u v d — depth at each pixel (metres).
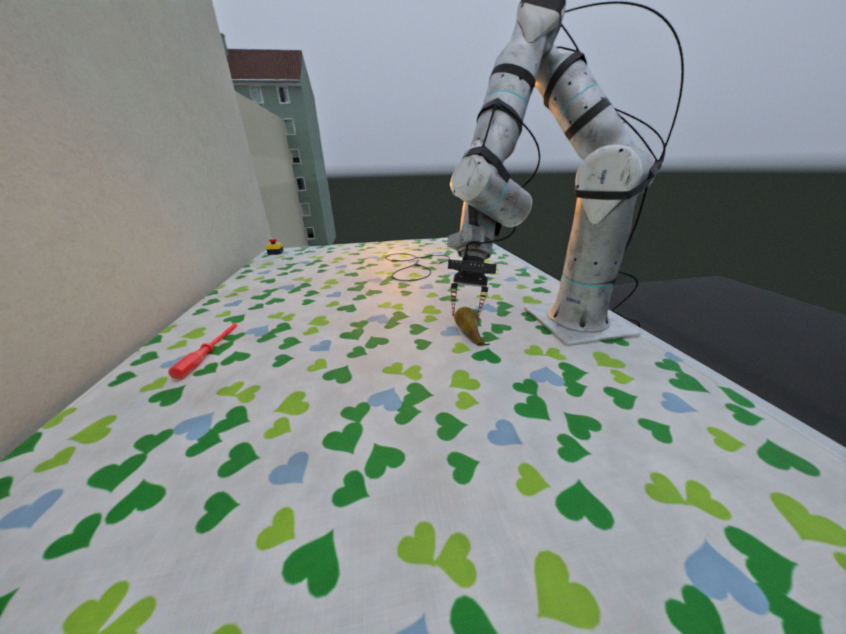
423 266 1.278
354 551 0.331
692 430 0.470
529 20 0.600
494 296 0.980
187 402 0.556
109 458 0.447
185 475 0.420
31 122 0.630
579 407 0.522
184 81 1.203
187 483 0.409
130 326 0.842
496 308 0.897
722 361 1.859
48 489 0.403
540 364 0.638
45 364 0.618
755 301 2.648
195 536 0.348
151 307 0.926
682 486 0.388
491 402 0.538
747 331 2.181
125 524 0.361
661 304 2.637
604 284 0.691
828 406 1.491
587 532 0.343
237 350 0.717
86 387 0.700
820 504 0.361
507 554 0.325
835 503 0.361
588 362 0.640
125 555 0.330
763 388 1.626
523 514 0.363
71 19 0.738
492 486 0.396
